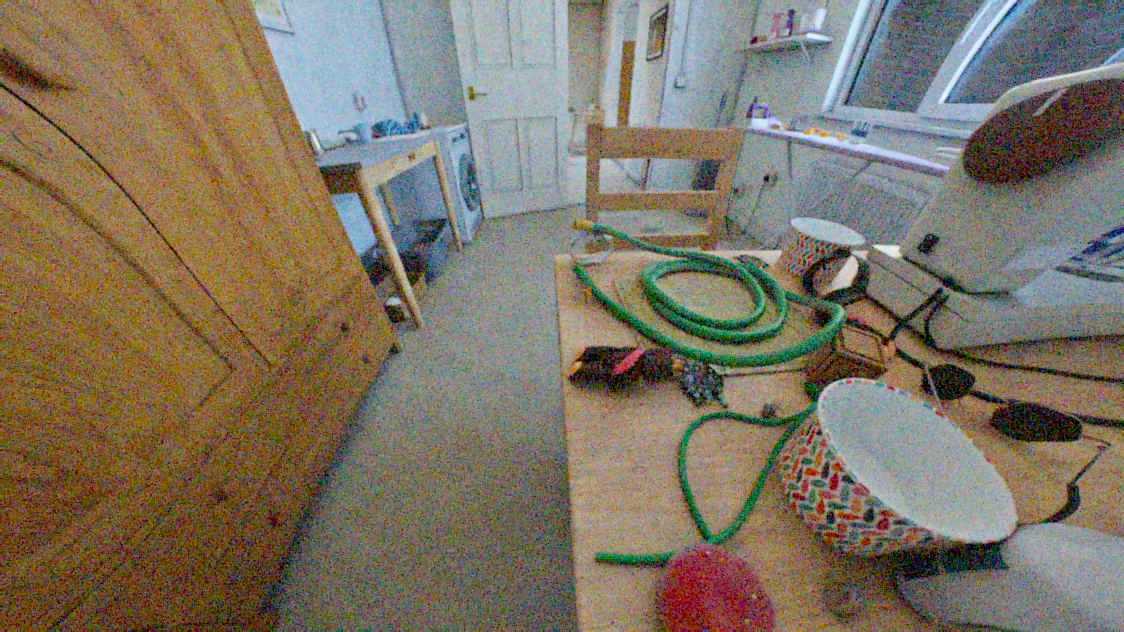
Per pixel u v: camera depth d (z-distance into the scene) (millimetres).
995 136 232
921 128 1103
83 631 336
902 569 150
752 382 290
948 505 151
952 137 1011
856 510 148
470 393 1189
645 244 477
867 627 137
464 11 1815
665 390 286
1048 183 217
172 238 465
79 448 337
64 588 324
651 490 212
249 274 638
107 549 352
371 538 770
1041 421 202
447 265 2078
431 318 1589
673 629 133
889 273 368
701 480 216
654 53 2858
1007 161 226
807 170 1826
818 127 1692
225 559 507
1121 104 184
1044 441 203
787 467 206
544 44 2104
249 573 552
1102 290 290
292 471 722
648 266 452
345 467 934
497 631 620
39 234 318
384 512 829
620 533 190
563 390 290
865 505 143
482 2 1819
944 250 302
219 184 555
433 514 830
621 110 5142
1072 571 95
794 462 198
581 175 4302
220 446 539
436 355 1364
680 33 2151
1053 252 243
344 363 979
